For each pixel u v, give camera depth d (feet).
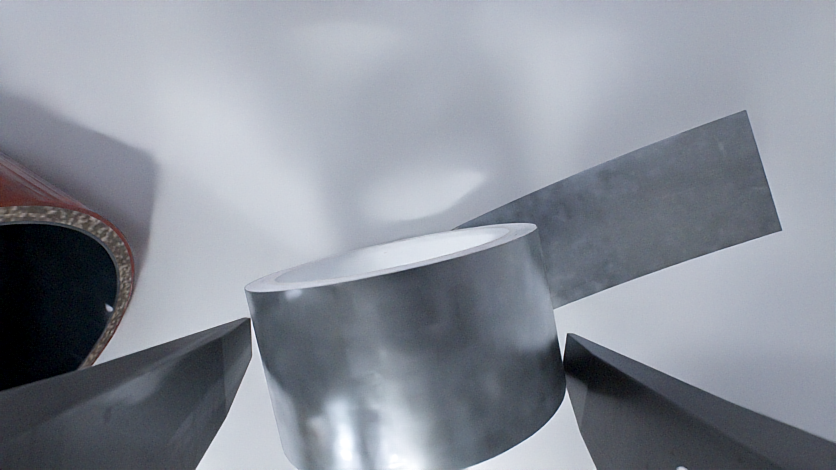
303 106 0.460
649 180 0.420
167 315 0.508
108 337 0.501
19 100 0.504
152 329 0.512
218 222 0.487
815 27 0.389
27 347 0.485
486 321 0.251
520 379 0.263
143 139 0.488
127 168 0.495
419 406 0.242
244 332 0.322
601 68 0.416
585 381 0.298
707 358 0.431
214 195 0.484
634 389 0.246
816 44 0.390
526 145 0.433
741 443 0.180
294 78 0.458
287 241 0.478
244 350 0.324
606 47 0.414
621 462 0.257
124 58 0.481
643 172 0.420
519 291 0.268
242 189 0.479
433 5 0.431
